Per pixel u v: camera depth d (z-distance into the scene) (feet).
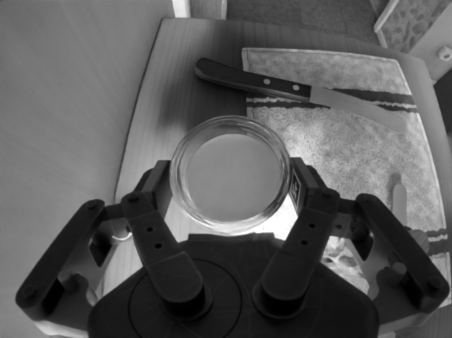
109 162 0.625
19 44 0.259
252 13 4.415
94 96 0.506
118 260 0.614
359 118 0.752
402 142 0.736
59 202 0.414
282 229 0.642
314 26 4.394
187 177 0.515
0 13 0.207
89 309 0.213
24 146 0.310
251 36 0.852
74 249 0.255
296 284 0.190
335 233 0.352
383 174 0.699
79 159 0.477
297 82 0.732
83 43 0.421
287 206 0.661
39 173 0.352
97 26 0.456
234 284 0.224
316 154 0.708
